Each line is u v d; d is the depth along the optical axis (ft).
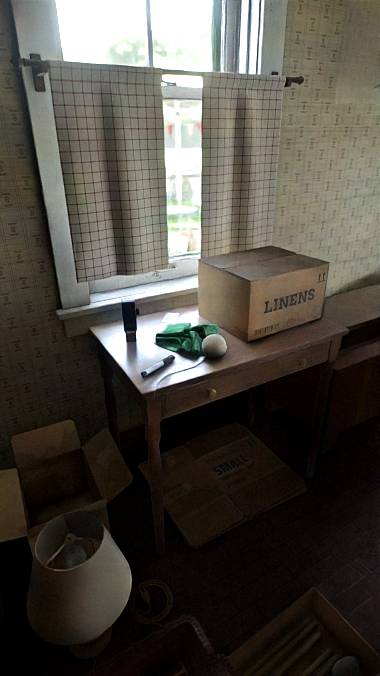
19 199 4.170
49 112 3.951
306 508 5.297
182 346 4.195
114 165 4.201
